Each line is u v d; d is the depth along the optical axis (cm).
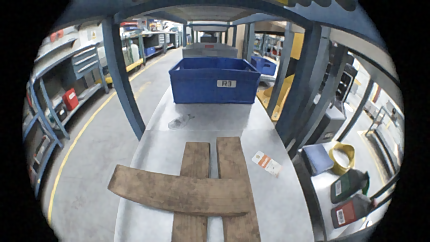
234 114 51.9
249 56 116.8
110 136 78.3
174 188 19.9
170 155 35.6
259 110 55.2
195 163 29.1
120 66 24.4
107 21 13.4
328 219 24.1
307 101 39.5
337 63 23.1
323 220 24.9
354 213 12.8
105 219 33.5
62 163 45.6
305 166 46.2
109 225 31.9
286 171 31.8
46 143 34.0
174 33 443.1
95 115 99.7
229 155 31.2
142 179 20.3
